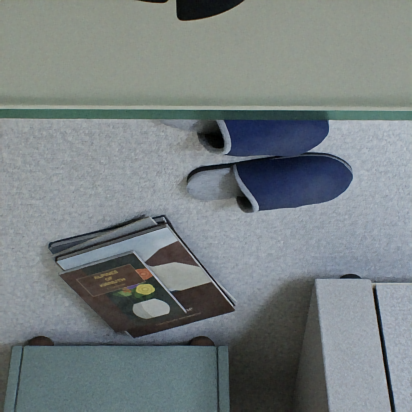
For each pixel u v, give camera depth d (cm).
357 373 150.6
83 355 180.1
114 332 185.7
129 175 149.9
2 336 186.4
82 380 176.6
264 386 203.1
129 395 174.8
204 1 25.7
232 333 186.5
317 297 160.1
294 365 196.4
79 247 161.0
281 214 157.9
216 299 171.4
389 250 166.0
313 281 173.1
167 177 150.4
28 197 153.8
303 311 180.7
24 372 177.5
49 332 185.5
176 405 173.6
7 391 174.8
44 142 143.9
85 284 166.1
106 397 174.4
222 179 149.0
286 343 189.7
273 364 196.0
